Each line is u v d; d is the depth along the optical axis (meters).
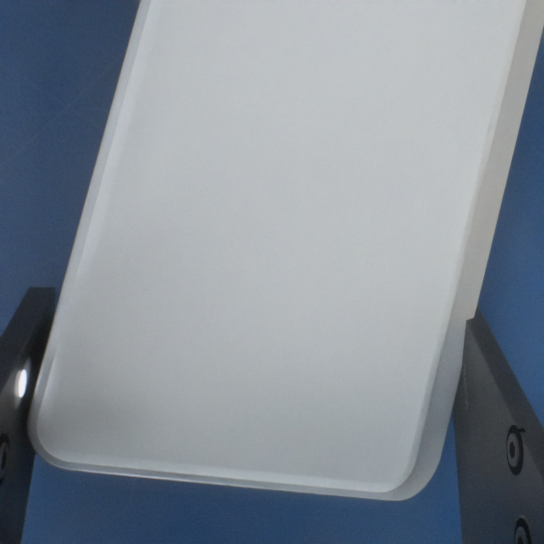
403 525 0.206
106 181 0.141
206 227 0.147
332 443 0.157
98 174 0.141
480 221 0.170
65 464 0.140
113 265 0.142
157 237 0.144
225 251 0.149
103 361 0.141
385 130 0.160
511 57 0.170
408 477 0.165
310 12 0.153
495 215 0.174
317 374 0.156
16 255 0.171
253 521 0.192
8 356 0.134
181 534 0.186
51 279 0.174
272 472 0.153
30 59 0.170
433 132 0.164
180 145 0.145
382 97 0.159
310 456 0.156
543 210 0.218
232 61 0.148
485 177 0.170
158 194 0.144
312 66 0.154
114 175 0.141
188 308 0.147
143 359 0.144
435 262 0.164
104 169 0.141
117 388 0.142
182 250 0.146
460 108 0.166
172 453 0.146
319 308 0.156
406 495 0.165
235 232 0.149
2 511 0.129
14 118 0.170
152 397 0.145
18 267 0.171
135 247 0.143
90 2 0.174
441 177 0.164
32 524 0.174
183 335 0.146
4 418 0.127
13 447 0.134
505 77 0.170
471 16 0.166
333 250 0.156
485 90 0.168
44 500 0.175
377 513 0.204
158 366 0.145
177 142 0.145
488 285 0.213
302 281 0.154
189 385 0.147
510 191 0.214
